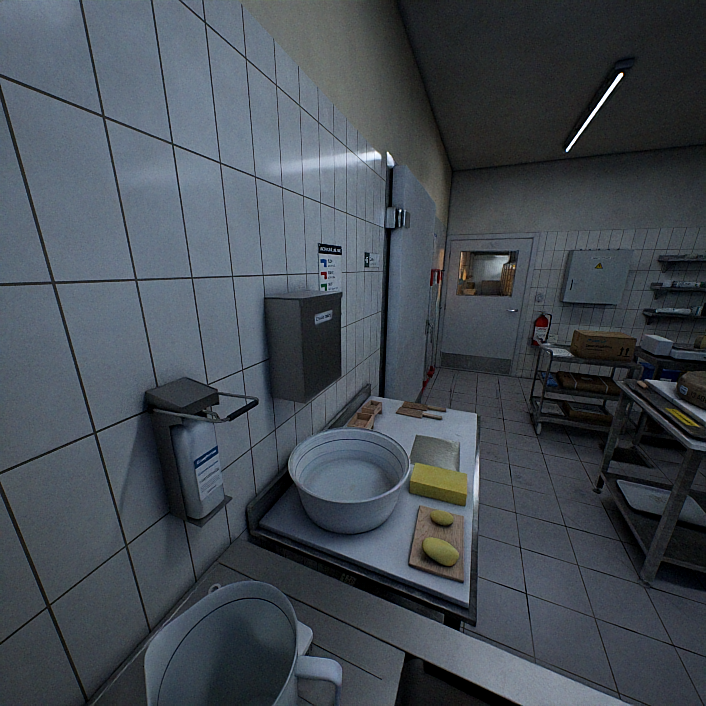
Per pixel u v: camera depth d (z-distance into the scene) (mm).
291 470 948
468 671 598
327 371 1049
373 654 627
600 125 2957
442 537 880
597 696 564
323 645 639
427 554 802
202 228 667
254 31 737
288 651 494
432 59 2030
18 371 422
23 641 462
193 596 735
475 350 4931
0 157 384
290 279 996
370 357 1877
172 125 580
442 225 4124
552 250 4183
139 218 544
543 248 4216
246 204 778
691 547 1659
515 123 2925
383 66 1521
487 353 4873
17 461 432
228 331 772
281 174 892
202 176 652
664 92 2397
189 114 608
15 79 388
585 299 4012
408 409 1674
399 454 1058
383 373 2189
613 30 1774
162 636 426
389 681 586
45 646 489
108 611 575
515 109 2666
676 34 1802
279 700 367
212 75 646
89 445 513
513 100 2523
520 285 4443
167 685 414
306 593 739
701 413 1532
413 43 1886
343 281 1380
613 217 3850
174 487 642
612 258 3794
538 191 4068
